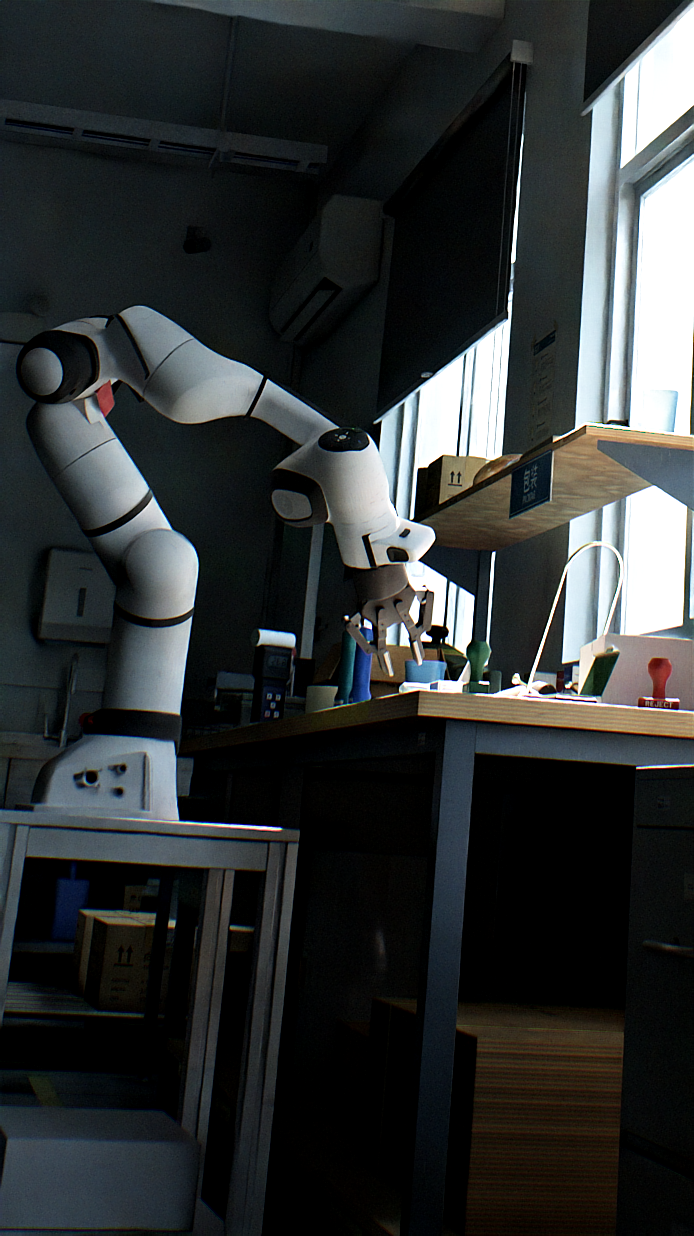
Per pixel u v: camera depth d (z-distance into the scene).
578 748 2.576
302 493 2.861
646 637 2.794
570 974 4.214
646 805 2.244
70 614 8.124
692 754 2.612
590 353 4.838
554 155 5.322
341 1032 3.339
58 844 2.656
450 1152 2.531
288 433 3.020
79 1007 5.701
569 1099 2.513
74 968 6.229
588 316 4.866
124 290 8.714
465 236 6.092
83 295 8.661
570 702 2.567
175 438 8.577
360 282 7.352
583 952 4.158
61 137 6.931
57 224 8.725
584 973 4.132
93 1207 2.603
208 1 6.103
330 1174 2.824
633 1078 2.151
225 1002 4.868
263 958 2.689
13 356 8.505
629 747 2.594
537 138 5.517
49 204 8.743
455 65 6.685
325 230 7.376
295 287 7.786
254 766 3.891
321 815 4.124
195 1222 2.699
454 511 4.436
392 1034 2.871
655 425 3.681
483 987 4.794
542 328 5.178
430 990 2.436
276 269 8.920
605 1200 2.489
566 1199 2.477
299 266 7.710
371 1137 2.891
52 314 8.601
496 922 4.773
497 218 5.743
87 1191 2.607
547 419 5.000
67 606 8.130
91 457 2.997
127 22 7.379
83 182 8.812
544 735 2.570
